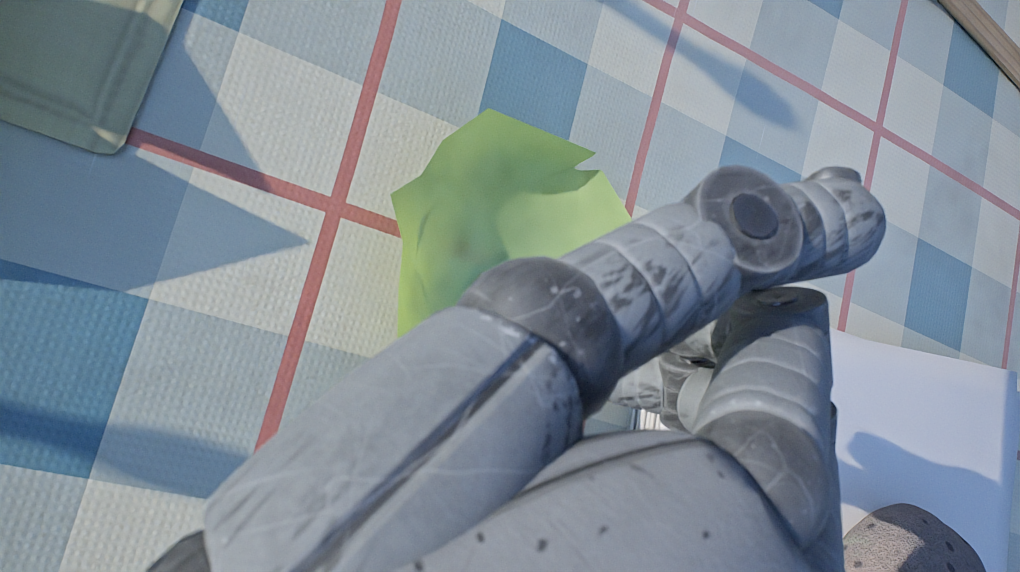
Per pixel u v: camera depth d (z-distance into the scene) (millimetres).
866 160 255
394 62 176
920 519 208
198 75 155
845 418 221
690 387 127
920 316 266
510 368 65
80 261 143
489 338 67
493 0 189
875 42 260
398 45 176
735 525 61
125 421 145
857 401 223
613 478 61
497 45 189
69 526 139
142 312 148
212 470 152
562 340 71
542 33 195
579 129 200
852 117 252
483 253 183
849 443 221
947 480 243
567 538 56
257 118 160
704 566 58
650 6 213
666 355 136
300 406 162
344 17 170
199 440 151
